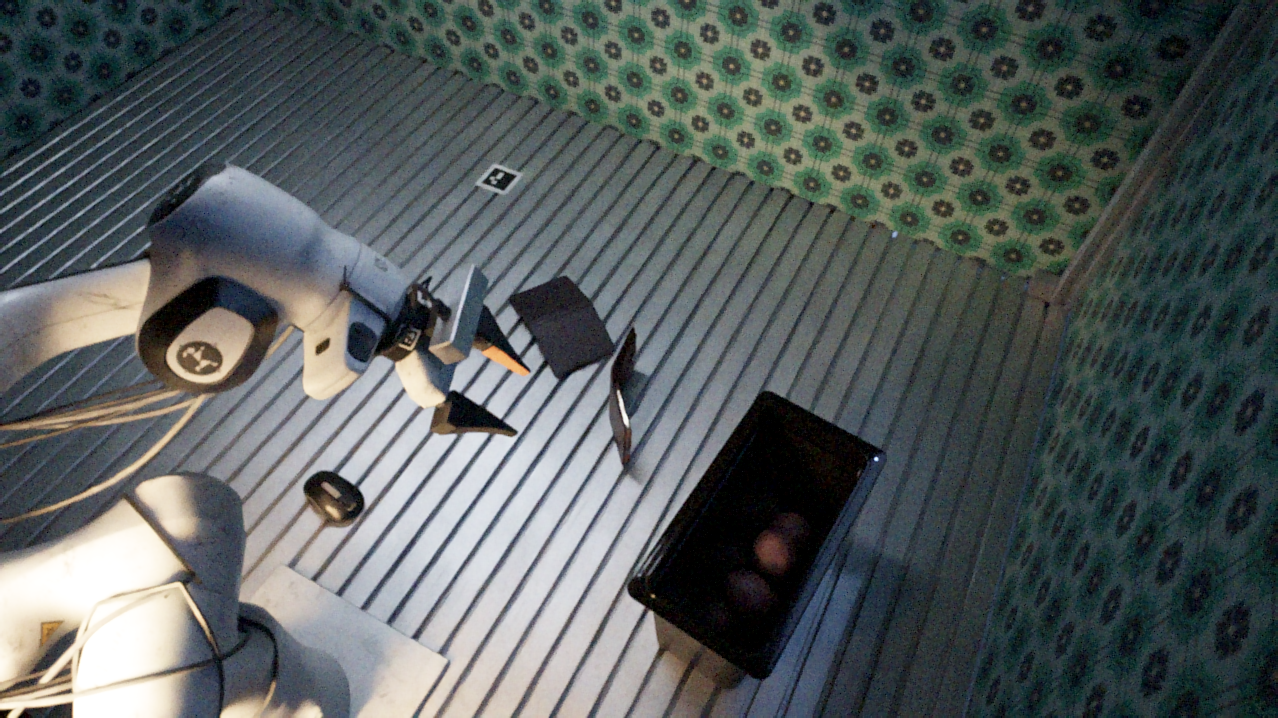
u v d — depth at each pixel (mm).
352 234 1473
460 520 1150
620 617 1072
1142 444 817
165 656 646
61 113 1616
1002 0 1144
